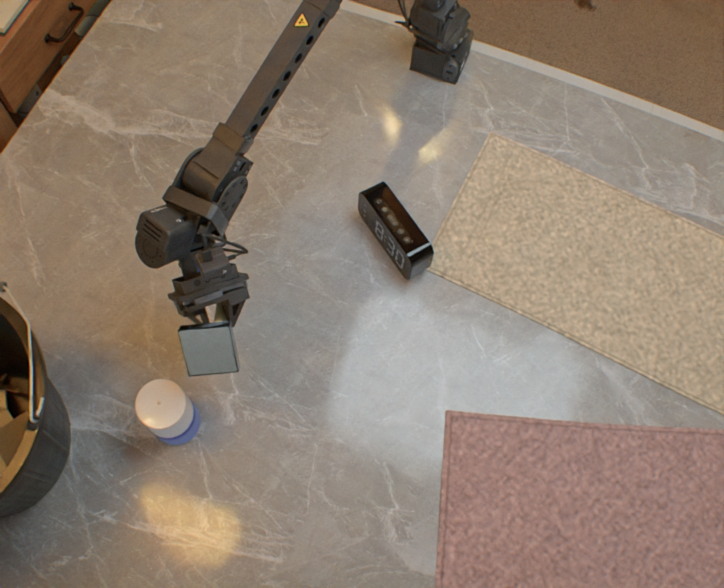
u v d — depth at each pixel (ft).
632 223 4.164
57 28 4.735
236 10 4.740
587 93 4.549
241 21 4.701
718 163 4.376
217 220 3.078
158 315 3.867
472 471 3.575
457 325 3.894
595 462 3.605
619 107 4.515
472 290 3.964
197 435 3.620
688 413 3.730
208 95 4.449
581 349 3.859
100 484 3.503
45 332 3.808
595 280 4.010
